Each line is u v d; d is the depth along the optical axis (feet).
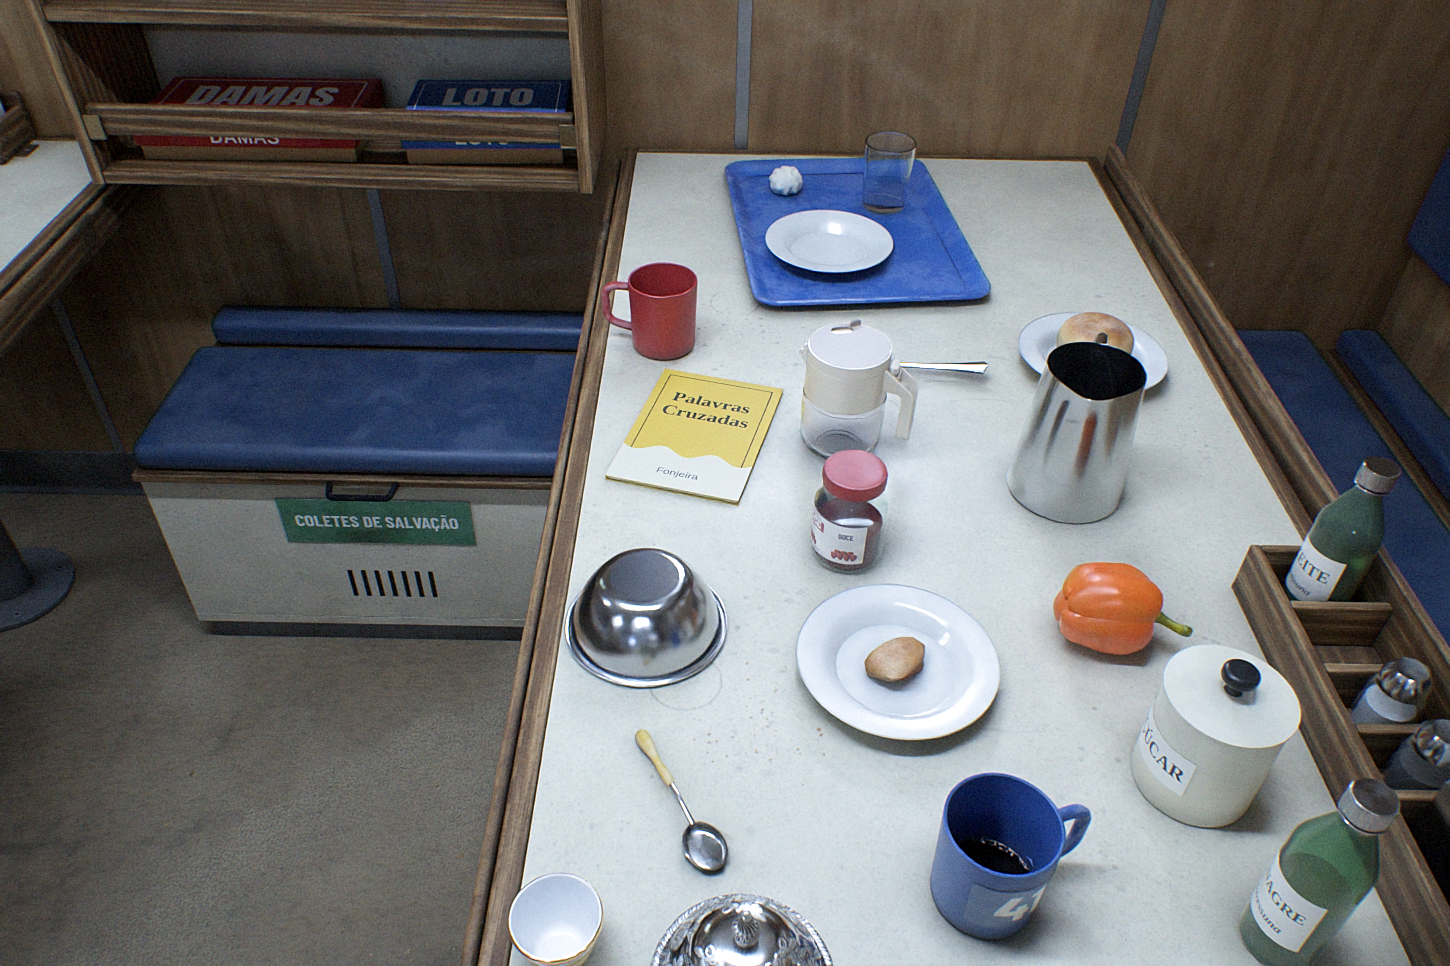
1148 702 3.028
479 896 2.584
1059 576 3.394
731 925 2.033
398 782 5.664
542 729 2.928
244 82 5.418
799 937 2.084
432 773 5.709
